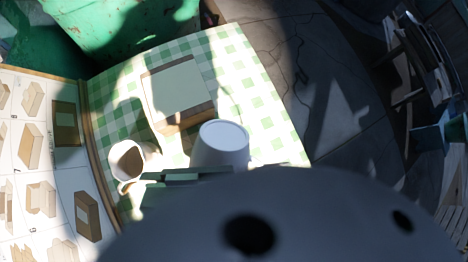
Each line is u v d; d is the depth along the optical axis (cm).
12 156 12.8
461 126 65.5
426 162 129.7
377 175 118.6
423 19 209.7
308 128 119.1
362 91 131.8
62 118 26.3
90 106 34.7
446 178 132.3
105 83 36.2
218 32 41.6
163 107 29.0
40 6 24.6
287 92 122.6
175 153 35.1
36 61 27.5
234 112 37.9
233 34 41.9
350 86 131.0
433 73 92.6
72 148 26.9
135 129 35.1
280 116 38.8
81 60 56.8
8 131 12.9
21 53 20.3
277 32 132.9
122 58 49.5
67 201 21.2
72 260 15.7
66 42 44.9
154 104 29.0
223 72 39.5
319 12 146.0
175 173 11.8
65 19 26.4
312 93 124.8
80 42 38.6
